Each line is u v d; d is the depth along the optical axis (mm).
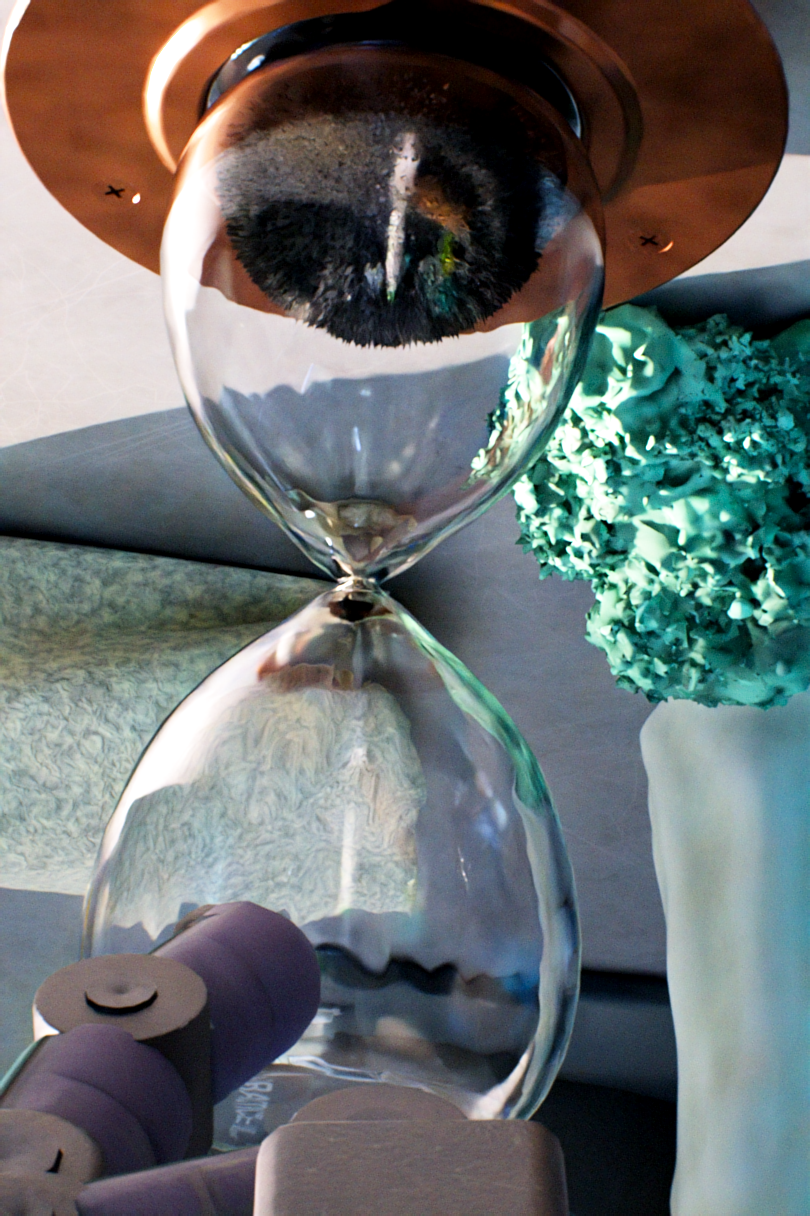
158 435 506
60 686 522
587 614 497
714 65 390
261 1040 227
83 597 538
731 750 553
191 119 403
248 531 532
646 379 460
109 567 537
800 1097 524
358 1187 144
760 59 389
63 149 413
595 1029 708
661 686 490
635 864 646
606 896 661
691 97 396
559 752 601
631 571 484
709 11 381
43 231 457
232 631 533
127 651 528
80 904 681
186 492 522
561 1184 146
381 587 547
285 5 382
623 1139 738
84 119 407
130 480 519
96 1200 186
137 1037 216
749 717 554
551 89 395
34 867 537
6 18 415
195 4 385
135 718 527
